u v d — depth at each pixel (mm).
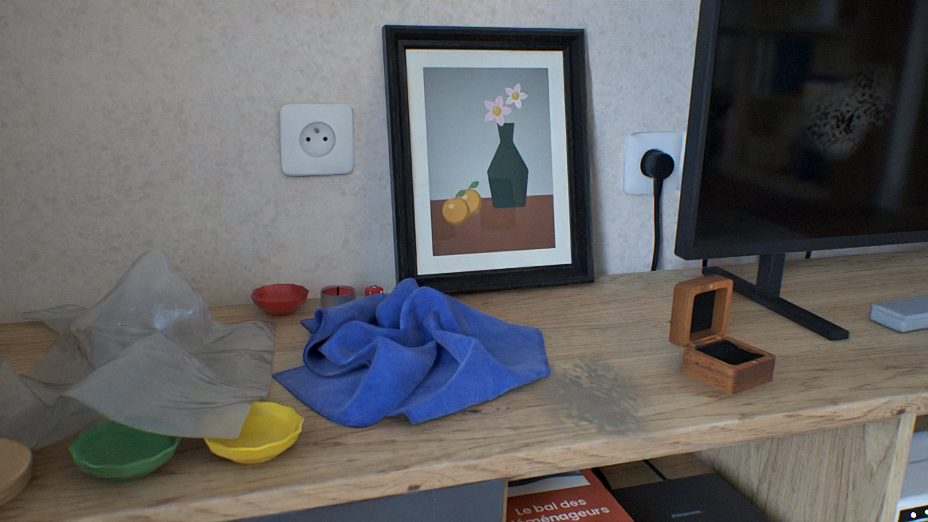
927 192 949
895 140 912
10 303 870
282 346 784
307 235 949
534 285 958
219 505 541
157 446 588
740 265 1080
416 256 923
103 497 537
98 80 835
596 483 830
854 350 810
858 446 807
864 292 985
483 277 946
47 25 807
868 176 915
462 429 637
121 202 875
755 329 858
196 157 886
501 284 945
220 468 575
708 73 816
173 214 895
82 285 887
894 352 808
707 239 872
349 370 730
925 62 894
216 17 852
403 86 906
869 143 902
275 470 574
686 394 706
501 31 930
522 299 930
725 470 1021
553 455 614
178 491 546
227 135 889
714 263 1139
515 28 937
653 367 759
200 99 870
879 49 870
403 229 907
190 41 851
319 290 972
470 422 648
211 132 883
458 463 591
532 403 682
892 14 863
